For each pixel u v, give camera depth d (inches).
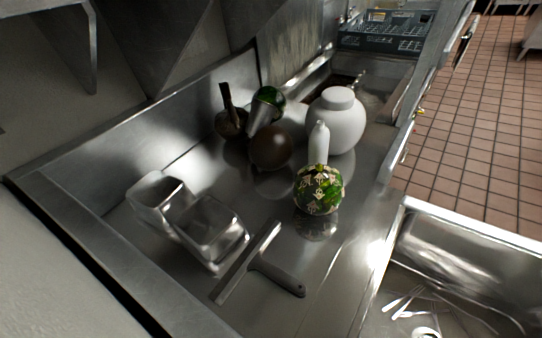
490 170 71.68
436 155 77.82
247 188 29.60
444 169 73.41
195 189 30.24
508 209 62.29
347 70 58.49
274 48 43.71
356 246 23.19
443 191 67.82
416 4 72.97
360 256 22.47
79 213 17.76
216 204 23.26
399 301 29.91
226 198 28.79
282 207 27.17
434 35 26.33
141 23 21.20
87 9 14.96
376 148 32.57
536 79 102.94
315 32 53.83
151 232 26.35
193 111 33.97
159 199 24.35
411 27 62.68
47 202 18.83
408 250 30.26
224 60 36.36
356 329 18.53
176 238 25.55
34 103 22.17
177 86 31.47
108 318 10.09
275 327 19.09
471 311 28.66
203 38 33.87
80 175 24.94
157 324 16.45
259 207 27.45
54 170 22.99
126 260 14.79
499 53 122.71
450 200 65.59
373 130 35.32
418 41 53.67
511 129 83.14
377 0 77.49
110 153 26.59
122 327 10.40
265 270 21.54
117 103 27.72
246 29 34.44
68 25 17.43
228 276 21.98
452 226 23.98
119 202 29.72
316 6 50.23
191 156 34.83
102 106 26.58
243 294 21.03
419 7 73.03
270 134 27.65
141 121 28.18
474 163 74.03
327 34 59.37
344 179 29.24
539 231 57.76
